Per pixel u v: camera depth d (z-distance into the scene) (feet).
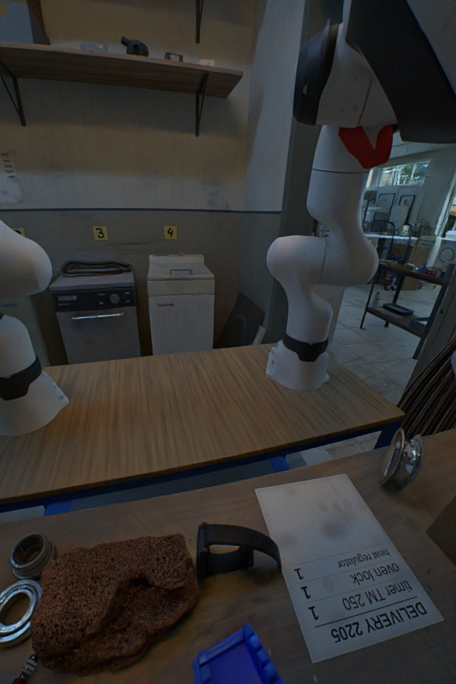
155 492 3.265
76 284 4.625
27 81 4.537
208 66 4.282
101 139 5.244
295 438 1.850
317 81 1.093
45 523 1.037
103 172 5.528
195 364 2.712
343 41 0.960
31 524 1.029
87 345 5.176
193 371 2.594
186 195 6.145
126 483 1.572
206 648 0.735
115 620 0.707
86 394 2.215
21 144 4.950
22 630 0.714
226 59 5.086
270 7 4.255
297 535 1.033
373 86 1.062
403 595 0.849
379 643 0.745
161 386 2.358
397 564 0.935
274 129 4.633
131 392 2.265
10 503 1.404
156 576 0.754
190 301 5.270
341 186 1.548
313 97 1.152
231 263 7.187
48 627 0.638
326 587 0.874
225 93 5.168
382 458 1.388
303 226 4.753
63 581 0.721
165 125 5.395
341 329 10.387
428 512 1.116
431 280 7.533
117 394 2.233
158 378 2.468
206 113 5.461
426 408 2.204
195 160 5.843
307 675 0.687
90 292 4.731
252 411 2.098
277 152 4.629
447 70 0.229
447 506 0.946
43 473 1.522
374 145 1.443
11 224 5.536
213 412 2.075
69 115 4.929
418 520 1.085
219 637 0.758
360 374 7.438
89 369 2.564
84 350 5.205
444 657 0.713
